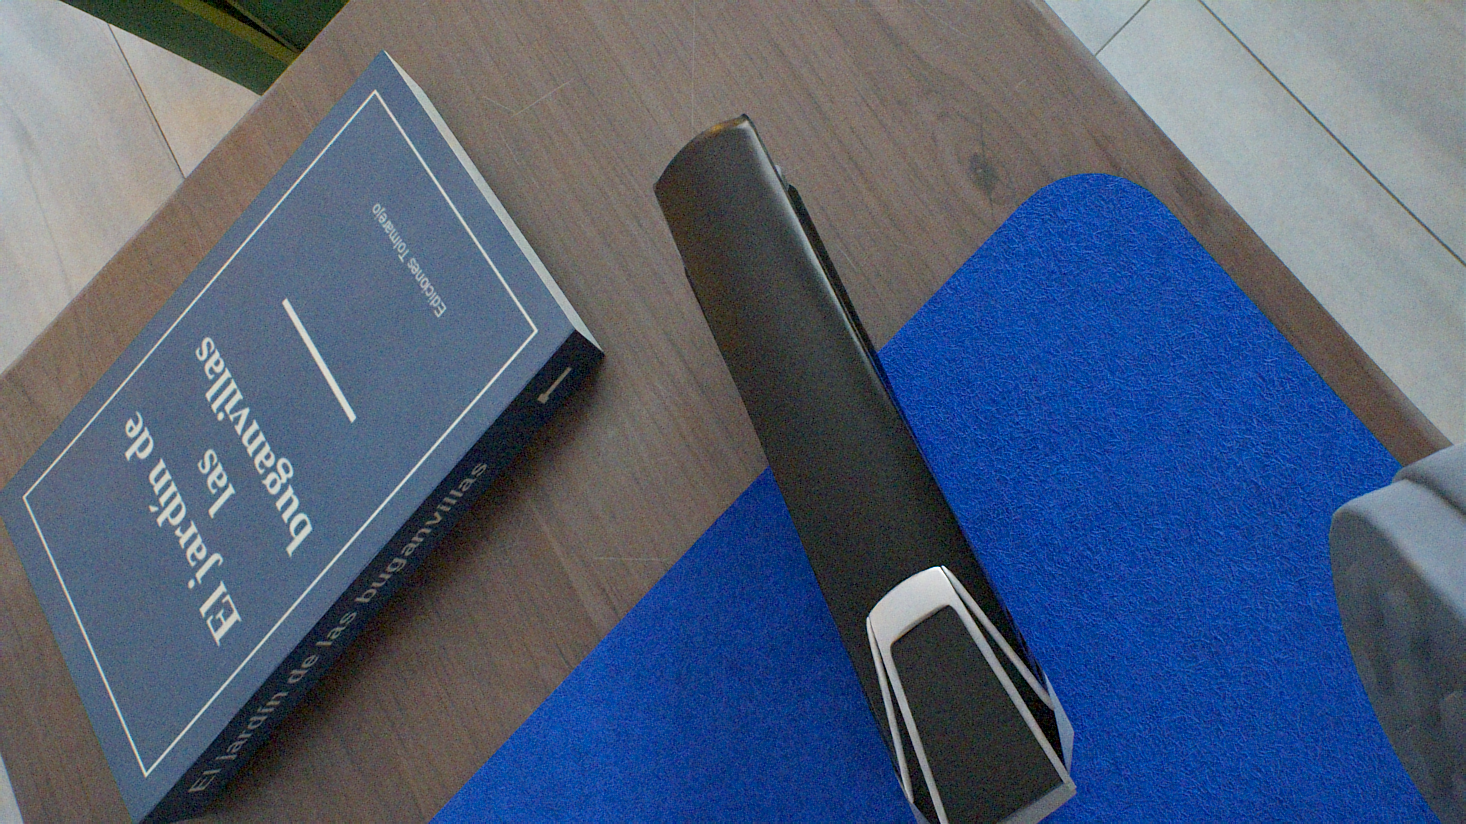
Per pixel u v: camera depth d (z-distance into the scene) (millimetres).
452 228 301
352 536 290
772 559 278
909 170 291
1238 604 246
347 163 316
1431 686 50
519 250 293
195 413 313
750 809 267
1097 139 278
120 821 321
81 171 1197
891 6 302
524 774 286
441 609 305
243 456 305
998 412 269
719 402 293
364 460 294
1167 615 249
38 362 365
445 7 347
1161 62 880
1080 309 269
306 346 307
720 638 278
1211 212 267
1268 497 248
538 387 290
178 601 302
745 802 268
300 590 291
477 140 333
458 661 300
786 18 311
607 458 300
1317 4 855
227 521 302
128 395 321
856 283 289
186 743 292
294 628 289
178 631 300
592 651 287
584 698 285
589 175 320
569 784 282
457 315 295
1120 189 272
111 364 356
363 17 356
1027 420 267
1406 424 245
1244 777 239
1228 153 851
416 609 307
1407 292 796
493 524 306
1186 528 252
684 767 274
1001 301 275
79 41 1237
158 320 324
